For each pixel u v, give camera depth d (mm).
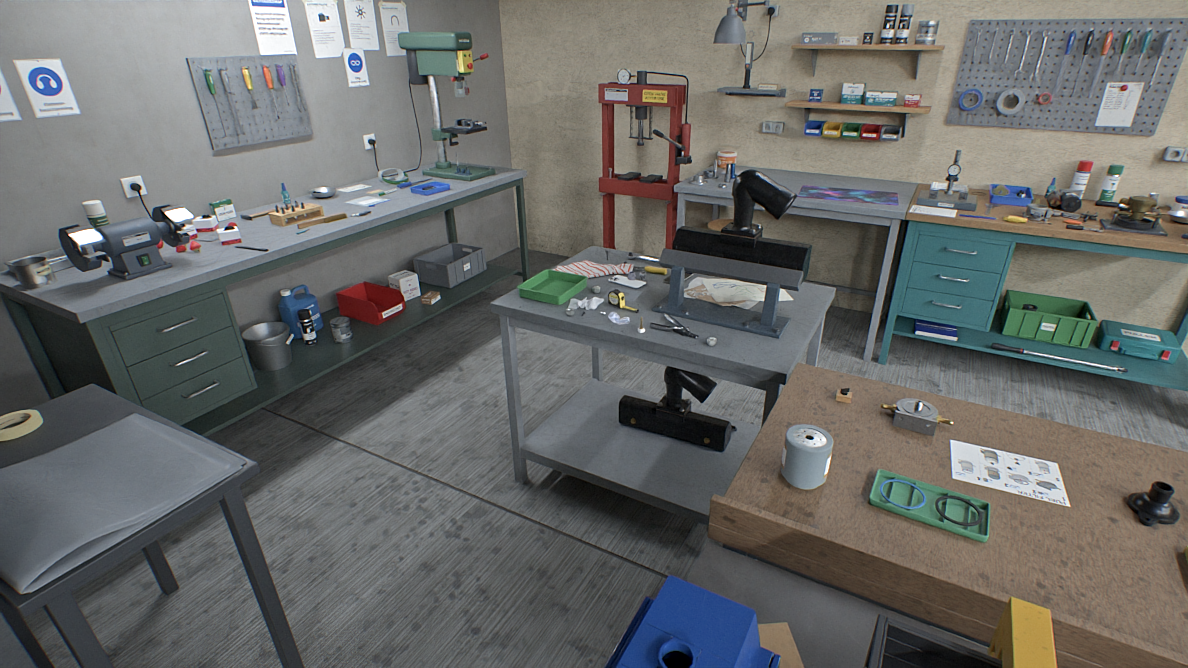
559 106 4687
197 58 2877
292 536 2363
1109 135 3199
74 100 2524
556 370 3495
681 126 4035
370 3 3635
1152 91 3040
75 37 2486
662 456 2490
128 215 2781
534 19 4498
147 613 2055
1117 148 3205
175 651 1929
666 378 2477
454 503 2522
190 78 2884
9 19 2307
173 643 1954
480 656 1908
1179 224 2919
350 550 2298
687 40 4034
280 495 2571
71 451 1542
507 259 5168
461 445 2872
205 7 2875
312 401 3217
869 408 1530
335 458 2790
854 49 3425
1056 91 3187
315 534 2372
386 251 4146
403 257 4291
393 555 2275
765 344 1947
